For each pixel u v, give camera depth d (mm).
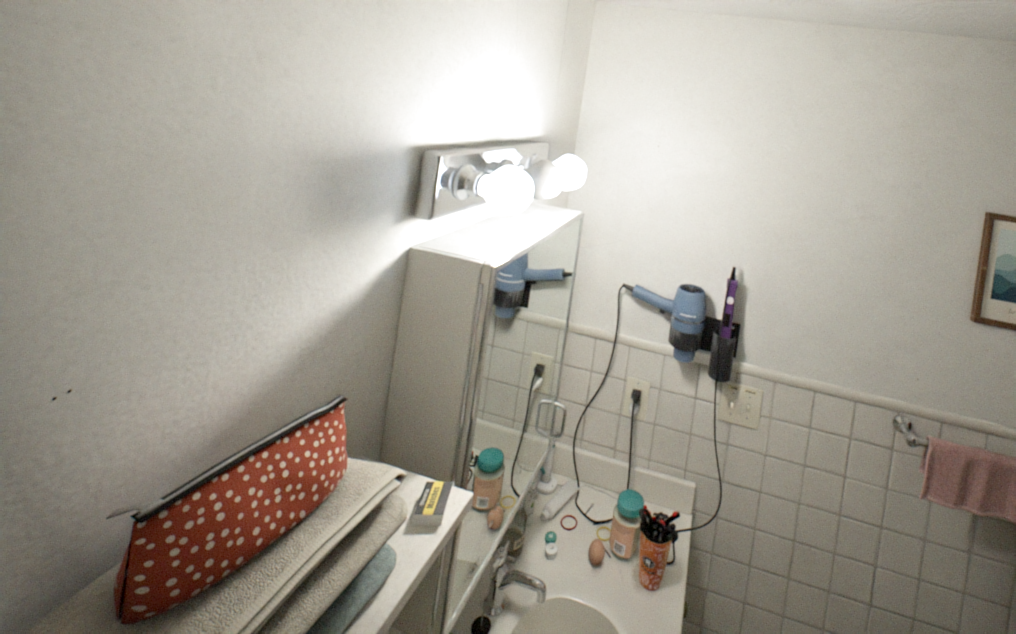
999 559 1230
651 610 1092
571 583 1128
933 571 1260
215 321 463
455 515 587
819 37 1352
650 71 1448
